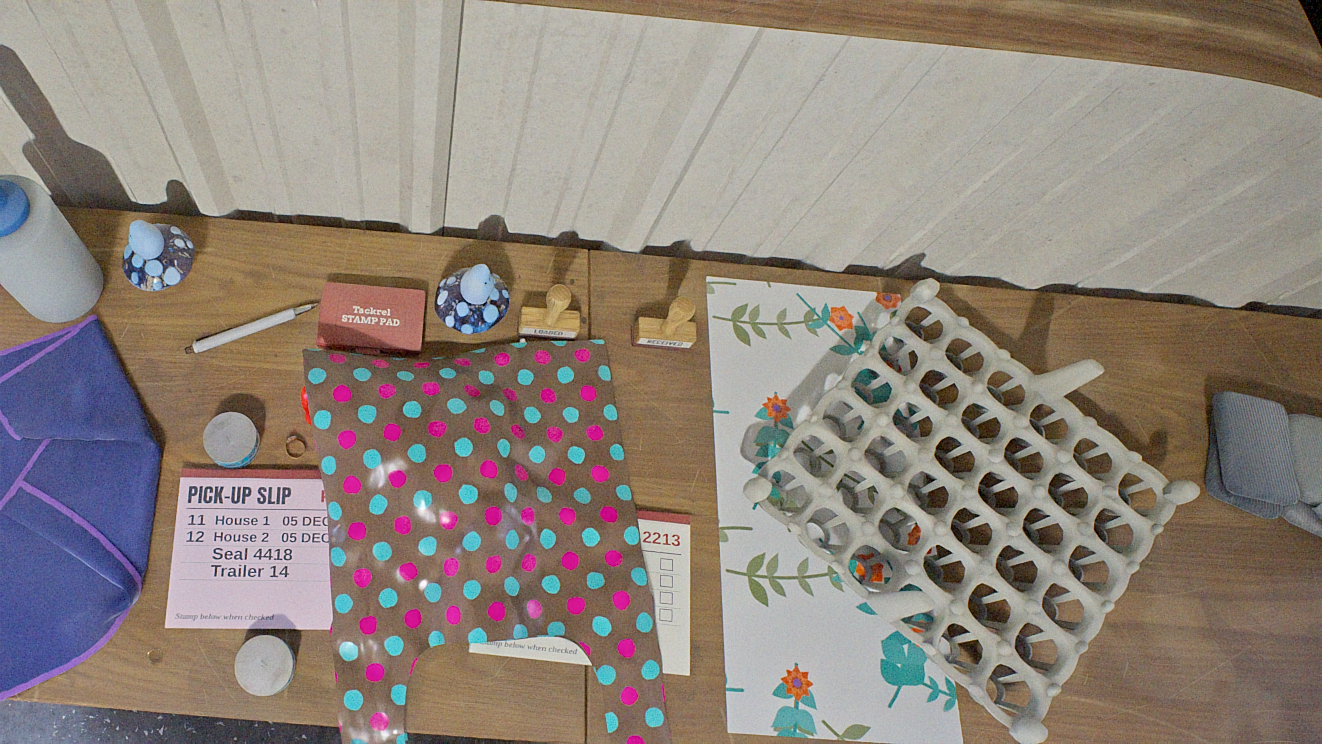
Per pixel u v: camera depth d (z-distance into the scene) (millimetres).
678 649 637
